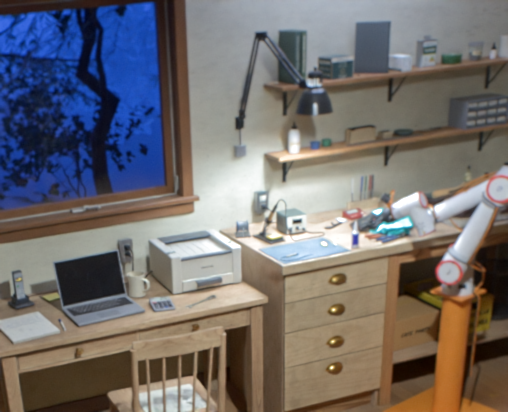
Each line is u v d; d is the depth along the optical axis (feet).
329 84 13.956
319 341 14.093
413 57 15.030
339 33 14.352
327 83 13.937
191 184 14.465
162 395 12.750
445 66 14.685
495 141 16.392
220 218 14.980
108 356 15.315
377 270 13.919
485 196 12.073
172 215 14.632
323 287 13.677
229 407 15.480
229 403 15.616
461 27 15.124
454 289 13.252
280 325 13.851
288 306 13.588
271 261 13.430
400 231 13.884
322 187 15.454
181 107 13.851
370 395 15.195
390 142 14.929
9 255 13.898
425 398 15.239
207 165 14.483
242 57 13.924
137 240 14.591
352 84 14.824
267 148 14.749
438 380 14.091
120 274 13.665
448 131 15.376
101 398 15.577
